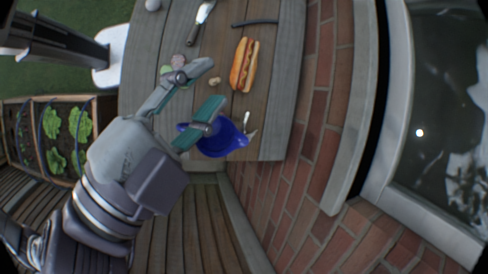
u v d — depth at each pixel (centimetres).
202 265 52.8
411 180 87.1
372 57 22.7
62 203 46.7
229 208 93.5
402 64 22.3
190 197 101.8
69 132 55.9
